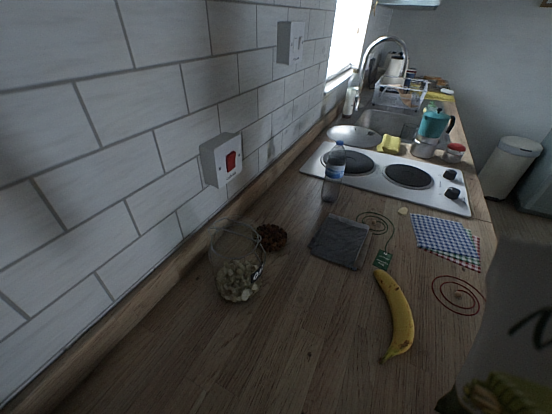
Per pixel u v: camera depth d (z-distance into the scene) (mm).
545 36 1861
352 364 382
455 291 492
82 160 281
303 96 842
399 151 1002
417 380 368
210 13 383
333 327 427
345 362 384
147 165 362
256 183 675
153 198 390
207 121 449
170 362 376
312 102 946
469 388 123
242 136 570
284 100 716
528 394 96
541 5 1776
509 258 77
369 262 542
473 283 508
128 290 400
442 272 528
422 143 935
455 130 1217
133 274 399
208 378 361
